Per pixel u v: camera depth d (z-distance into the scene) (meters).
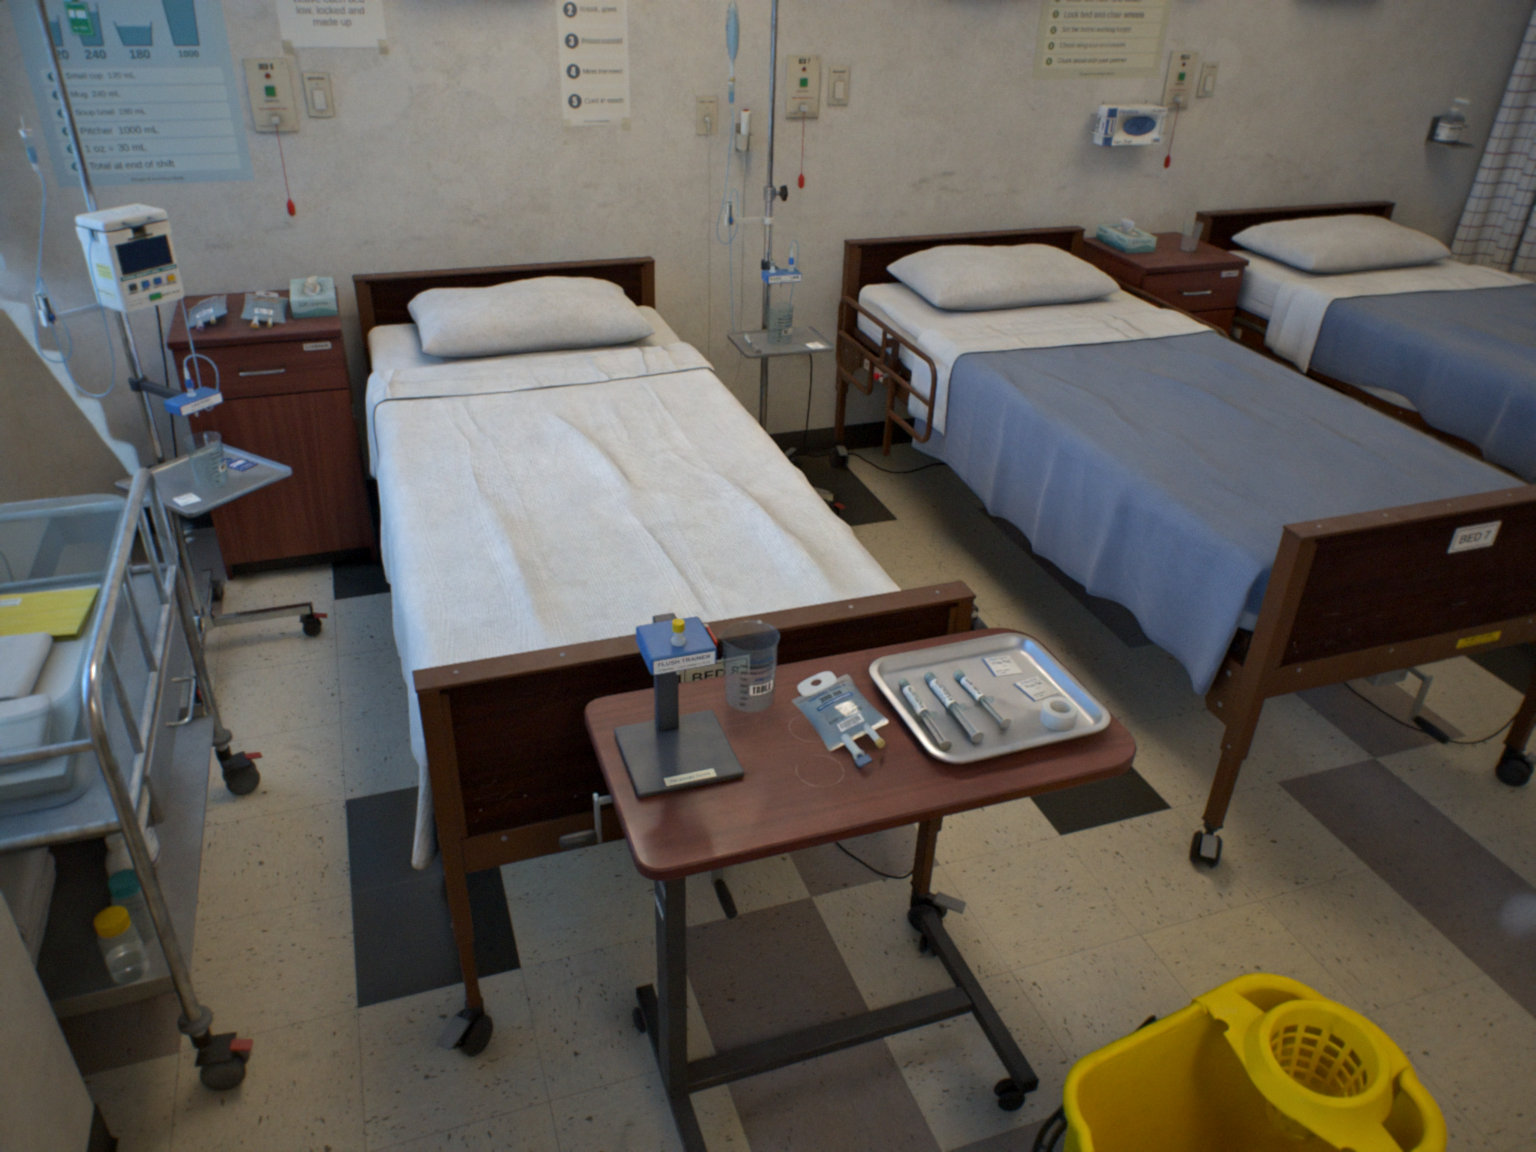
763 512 2.414
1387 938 2.385
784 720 1.702
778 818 1.520
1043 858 2.556
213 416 3.176
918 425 3.547
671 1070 1.882
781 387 4.208
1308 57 4.269
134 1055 2.059
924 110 3.873
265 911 2.356
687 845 1.472
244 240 3.374
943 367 3.347
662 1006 1.850
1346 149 4.529
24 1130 1.567
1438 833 2.665
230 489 2.754
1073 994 2.238
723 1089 2.036
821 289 4.070
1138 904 2.446
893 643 1.957
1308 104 4.369
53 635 2.042
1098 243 4.237
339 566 3.556
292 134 3.281
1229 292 4.144
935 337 3.422
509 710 1.760
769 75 3.646
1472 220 4.775
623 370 3.150
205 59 3.123
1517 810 2.743
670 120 3.612
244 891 2.401
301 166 3.329
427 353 3.147
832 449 4.255
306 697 2.979
